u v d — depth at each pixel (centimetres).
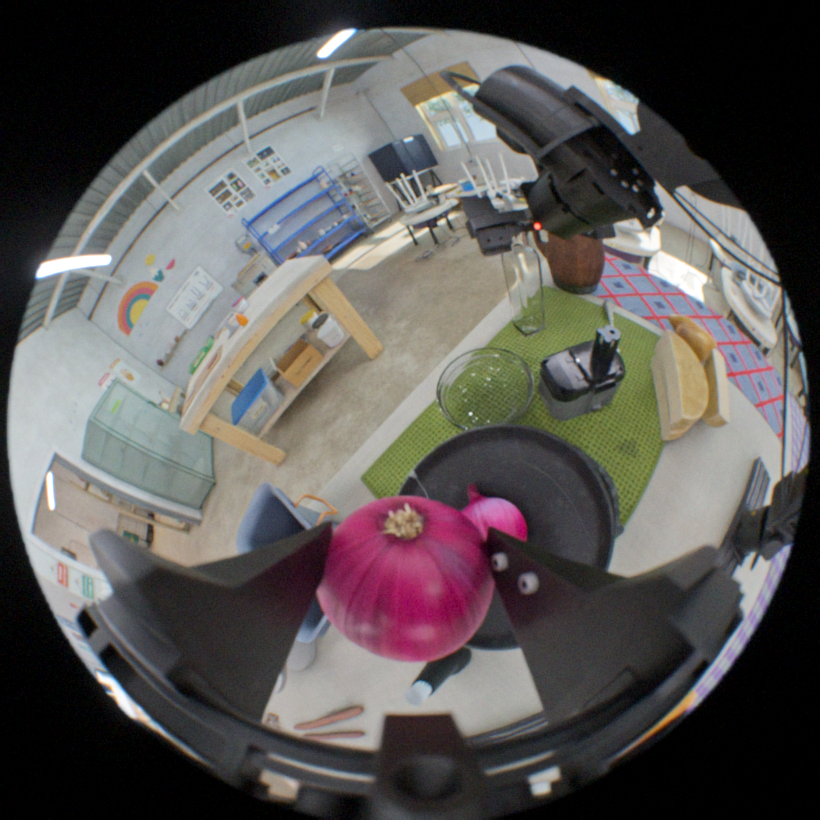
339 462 151.8
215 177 159.3
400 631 6.0
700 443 18.0
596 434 27.4
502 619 19.5
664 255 101.0
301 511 32.2
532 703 14.4
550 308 39.3
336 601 6.9
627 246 79.0
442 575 7.0
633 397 26.3
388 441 42.2
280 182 242.0
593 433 27.7
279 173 226.9
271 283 143.6
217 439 265.0
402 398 152.4
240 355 114.6
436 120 195.6
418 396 43.7
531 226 14.8
